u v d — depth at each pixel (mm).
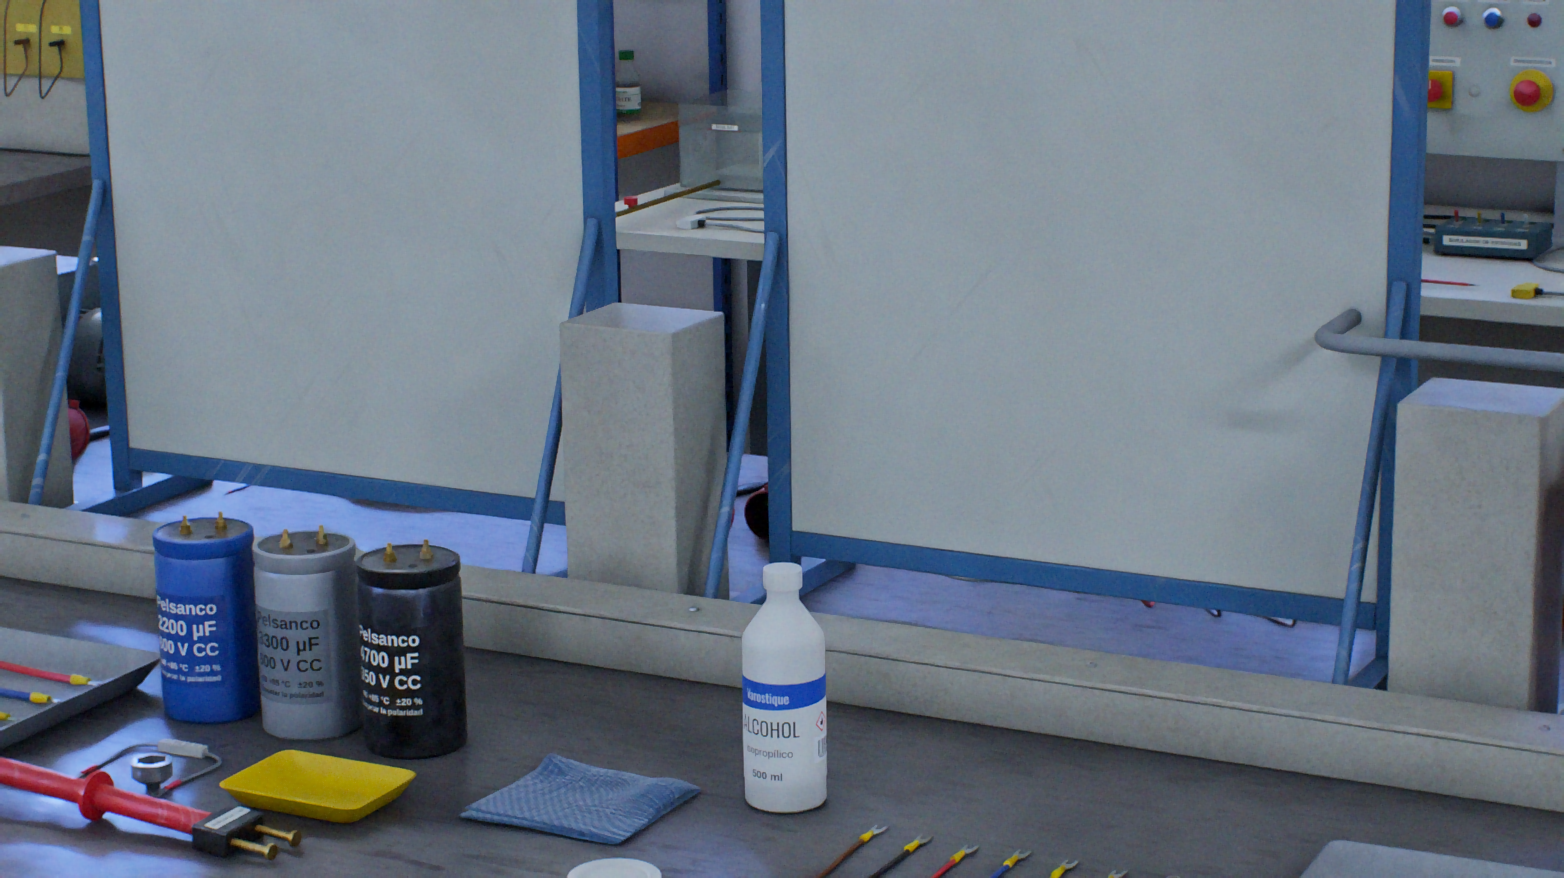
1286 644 3014
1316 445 2876
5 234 6809
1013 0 2914
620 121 5748
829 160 3039
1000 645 2842
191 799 2649
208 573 2800
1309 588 2910
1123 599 3164
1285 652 2990
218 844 2517
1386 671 2852
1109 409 2963
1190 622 3086
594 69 3133
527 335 3244
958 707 2807
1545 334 5308
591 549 3095
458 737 2754
